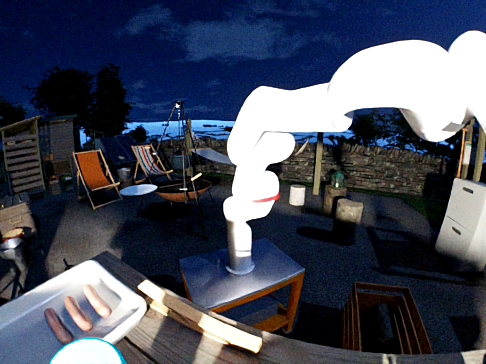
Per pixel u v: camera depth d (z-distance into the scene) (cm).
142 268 138.2
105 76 1174.7
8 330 11.5
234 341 23.2
